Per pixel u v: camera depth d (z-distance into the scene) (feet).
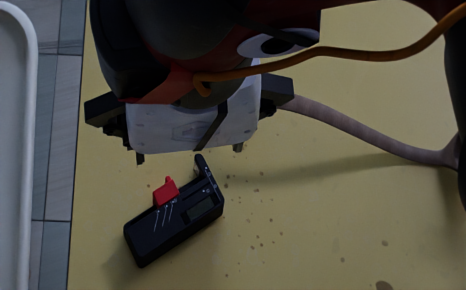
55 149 5.788
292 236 3.019
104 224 2.977
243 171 3.096
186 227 2.913
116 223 2.982
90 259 2.926
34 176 5.702
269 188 3.080
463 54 1.267
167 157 3.092
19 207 2.935
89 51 3.228
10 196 2.974
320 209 3.066
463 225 3.090
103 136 3.102
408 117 3.237
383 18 3.394
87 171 3.046
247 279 2.946
